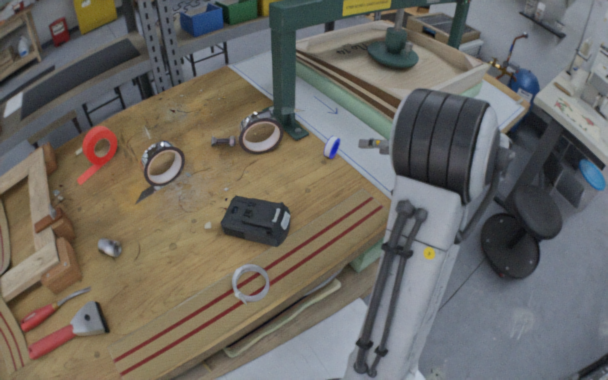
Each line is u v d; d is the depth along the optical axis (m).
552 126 1.268
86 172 0.734
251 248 0.619
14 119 0.731
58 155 0.779
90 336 0.482
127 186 0.708
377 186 0.718
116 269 0.575
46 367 0.422
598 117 1.216
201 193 0.698
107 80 0.827
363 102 0.826
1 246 0.574
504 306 1.386
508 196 1.707
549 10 1.679
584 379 0.887
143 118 0.863
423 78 0.909
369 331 0.232
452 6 2.433
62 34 3.435
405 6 0.781
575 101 1.277
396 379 0.229
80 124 2.240
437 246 0.196
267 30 3.188
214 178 0.723
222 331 0.514
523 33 2.003
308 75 0.942
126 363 0.460
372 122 0.823
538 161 1.430
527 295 1.412
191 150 0.781
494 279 1.485
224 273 0.584
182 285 0.565
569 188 1.599
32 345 0.424
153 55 0.878
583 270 1.472
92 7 3.407
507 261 1.450
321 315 1.185
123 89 2.526
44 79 0.876
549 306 1.356
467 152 0.169
